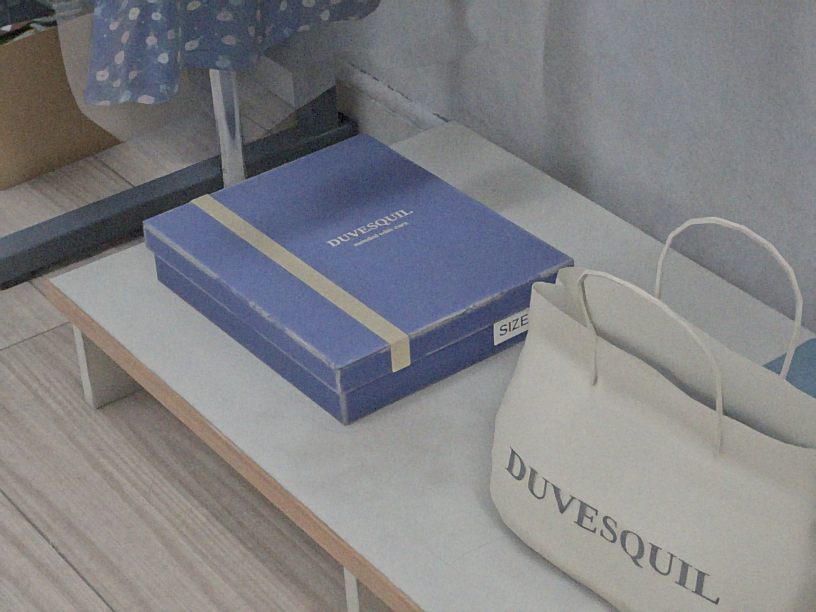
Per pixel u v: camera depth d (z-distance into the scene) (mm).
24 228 2207
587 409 1499
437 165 2075
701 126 1870
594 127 2007
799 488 1377
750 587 1397
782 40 1739
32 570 1799
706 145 1874
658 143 1932
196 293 1863
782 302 1866
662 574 1444
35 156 2367
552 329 1522
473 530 1599
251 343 1807
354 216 1878
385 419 1725
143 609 1748
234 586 1766
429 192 1906
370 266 1805
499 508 1576
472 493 1637
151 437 1950
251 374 1790
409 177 1931
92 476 1905
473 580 1550
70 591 1773
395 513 1621
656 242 1931
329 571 1776
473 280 1777
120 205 2235
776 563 1391
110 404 1998
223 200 1915
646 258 1909
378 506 1630
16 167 2356
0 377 2047
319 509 1631
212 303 1843
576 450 1498
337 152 1979
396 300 1758
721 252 1914
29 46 2302
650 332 1515
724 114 1837
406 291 1769
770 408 1441
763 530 1397
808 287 1829
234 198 1917
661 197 1959
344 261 1815
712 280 1872
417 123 2263
